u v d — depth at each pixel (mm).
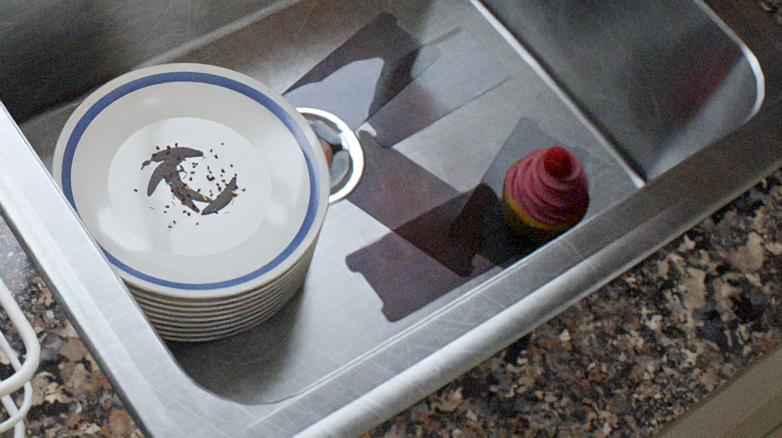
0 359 799
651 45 1018
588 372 794
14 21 1018
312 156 994
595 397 784
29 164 876
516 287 825
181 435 770
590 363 797
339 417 775
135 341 804
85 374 794
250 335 996
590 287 824
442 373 790
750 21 950
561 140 1097
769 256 839
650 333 808
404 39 1156
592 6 1061
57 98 1107
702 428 1329
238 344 991
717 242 846
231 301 933
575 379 791
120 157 1005
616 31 1047
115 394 787
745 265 835
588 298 823
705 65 975
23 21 1023
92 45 1084
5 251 842
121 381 787
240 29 1161
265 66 1139
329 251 1037
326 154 1085
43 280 830
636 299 822
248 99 1027
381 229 1048
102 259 836
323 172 984
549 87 1128
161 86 1034
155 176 996
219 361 983
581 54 1091
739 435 1702
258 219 975
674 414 777
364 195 1066
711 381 789
